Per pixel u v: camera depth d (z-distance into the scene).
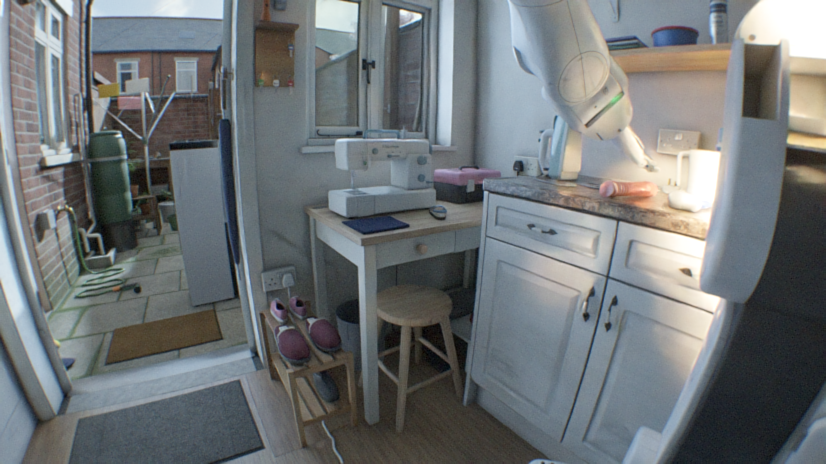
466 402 1.285
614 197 0.788
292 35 1.207
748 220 0.204
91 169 2.621
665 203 0.738
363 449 1.075
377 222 1.113
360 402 1.309
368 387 1.137
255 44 1.142
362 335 1.103
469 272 1.967
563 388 0.894
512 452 1.053
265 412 1.210
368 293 1.046
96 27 12.308
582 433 0.843
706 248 0.287
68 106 2.283
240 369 1.453
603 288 0.773
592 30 0.290
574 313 0.856
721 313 0.281
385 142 1.215
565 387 0.888
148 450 0.927
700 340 0.583
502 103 1.671
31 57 1.535
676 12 0.914
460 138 1.818
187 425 1.074
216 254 1.996
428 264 1.894
